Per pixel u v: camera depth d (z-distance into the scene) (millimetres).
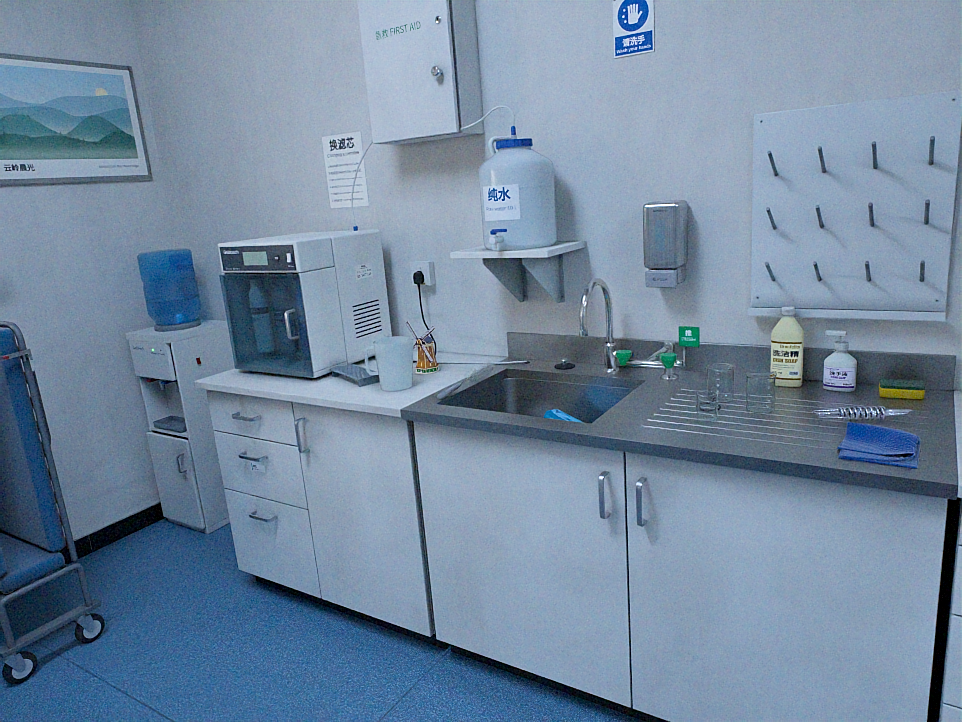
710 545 1583
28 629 2554
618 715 1921
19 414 2226
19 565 2295
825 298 1847
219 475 3216
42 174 2818
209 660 2296
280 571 2528
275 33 2674
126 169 3108
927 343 1760
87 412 3053
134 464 3253
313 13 2552
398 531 2135
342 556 2312
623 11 1956
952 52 1591
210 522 3192
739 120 1867
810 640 1510
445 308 2559
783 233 1863
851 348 1857
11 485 2382
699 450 1503
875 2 1645
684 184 1986
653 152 2011
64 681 2250
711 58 1867
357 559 2274
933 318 1697
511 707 1982
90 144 2969
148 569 2916
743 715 1645
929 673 1394
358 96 2534
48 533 2328
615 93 2028
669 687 1739
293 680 2167
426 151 2434
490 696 2032
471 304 2492
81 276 2991
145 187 3206
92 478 3091
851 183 1749
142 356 3077
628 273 2143
